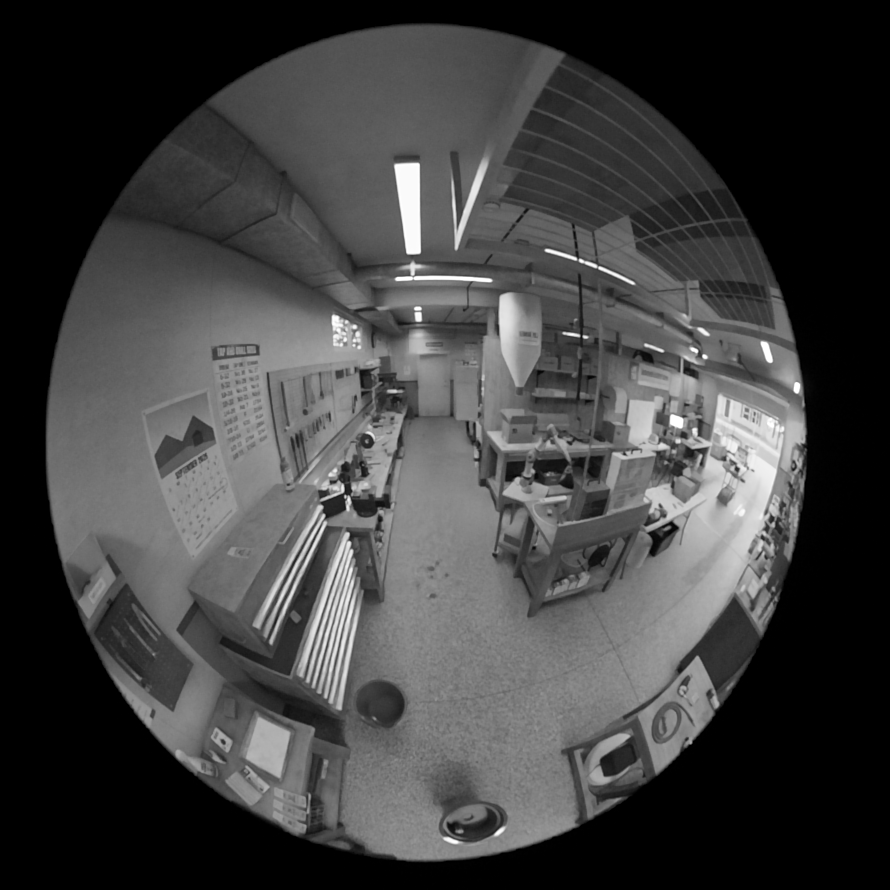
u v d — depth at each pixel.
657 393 3.397
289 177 0.562
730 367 2.027
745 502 1.464
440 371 7.984
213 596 0.521
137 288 0.235
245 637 0.560
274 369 1.384
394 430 3.747
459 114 0.337
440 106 0.300
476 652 1.443
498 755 0.625
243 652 0.579
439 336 7.496
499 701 1.024
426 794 0.389
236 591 0.582
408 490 3.861
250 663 0.554
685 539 1.791
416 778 0.512
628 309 1.910
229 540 0.816
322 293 2.066
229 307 0.844
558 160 0.236
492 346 3.209
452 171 0.615
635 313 1.923
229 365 0.925
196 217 0.322
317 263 1.255
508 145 0.209
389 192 0.893
